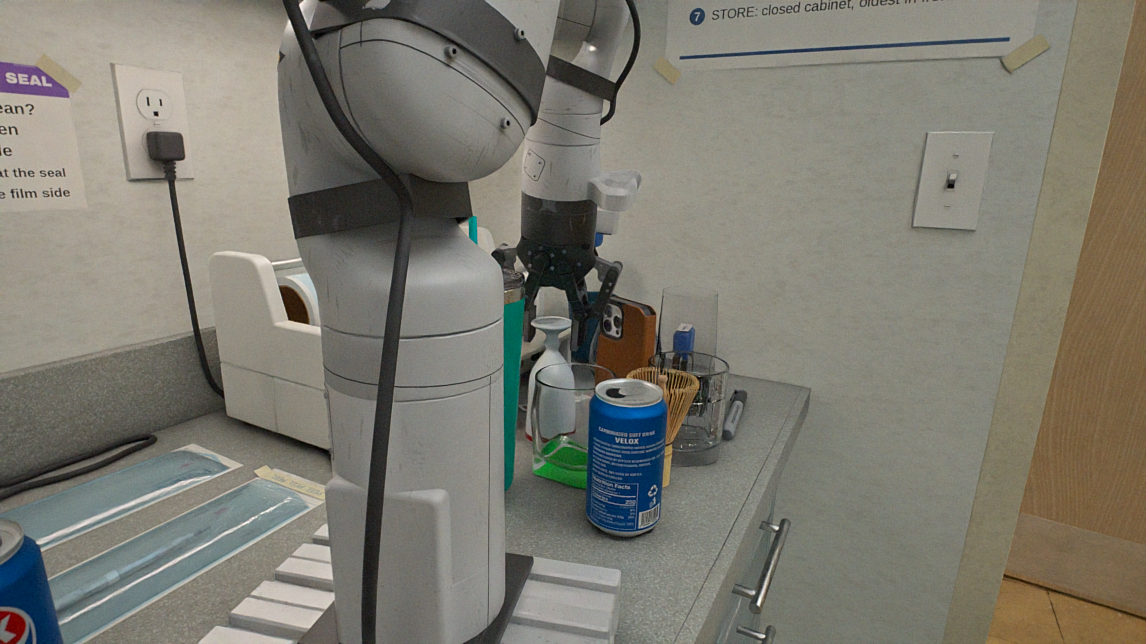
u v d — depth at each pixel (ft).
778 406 2.564
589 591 1.217
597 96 1.728
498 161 0.875
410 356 0.889
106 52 1.928
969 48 2.248
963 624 2.692
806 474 2.898
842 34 2.439
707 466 2.029
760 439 2.243
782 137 2.634
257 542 1.562
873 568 2.837
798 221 2.676
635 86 2.900
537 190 1.817
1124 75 4.873
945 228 2.405
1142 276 5.056
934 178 2.381
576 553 1.554
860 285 2.609
